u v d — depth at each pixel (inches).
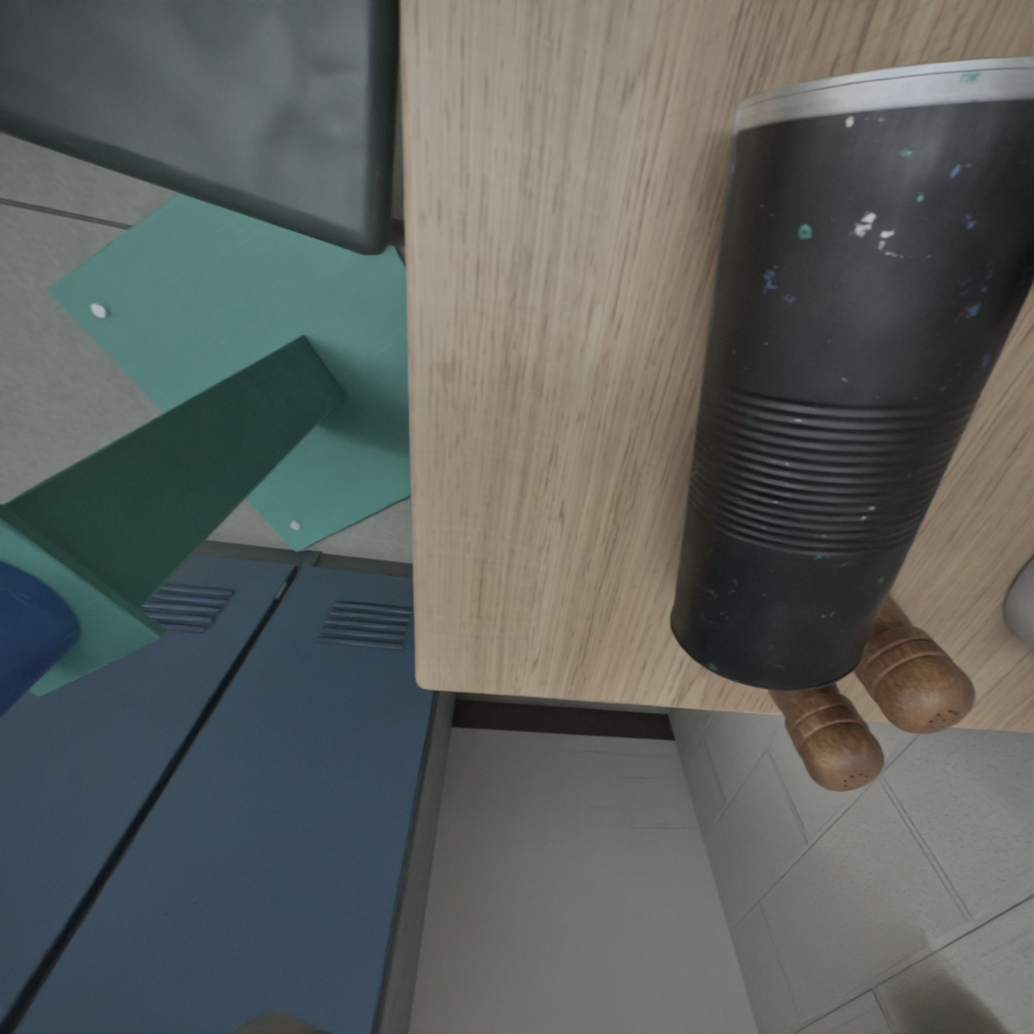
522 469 10.37
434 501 10.68
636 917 41.77
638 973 38.62
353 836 24.42
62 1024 17.59
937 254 5.28
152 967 19.23
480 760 50.65
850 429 6.48
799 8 6.64
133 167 14.31
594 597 12.63
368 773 27.13
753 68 6.96
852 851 29.66
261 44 12.95
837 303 5.75
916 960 24.91
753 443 7.18
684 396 9.68
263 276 30.31
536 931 39.54
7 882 20.43
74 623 14.77
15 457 36.29
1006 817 21.35
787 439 6.85
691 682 14.91
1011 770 21.32
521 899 41.17
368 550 43.23
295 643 33.36
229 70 13.20
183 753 26.76
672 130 7.30
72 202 27.97
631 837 47.25
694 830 49.08
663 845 47.24
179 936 20.12
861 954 28.32
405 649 34.84
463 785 48.15
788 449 6.92
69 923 19.93
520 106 7.03
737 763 43.46
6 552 13.35
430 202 7.60
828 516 7.27
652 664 14.31
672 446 10.29
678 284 8.51
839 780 11.83
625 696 15.09
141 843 22.45
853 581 7.99
